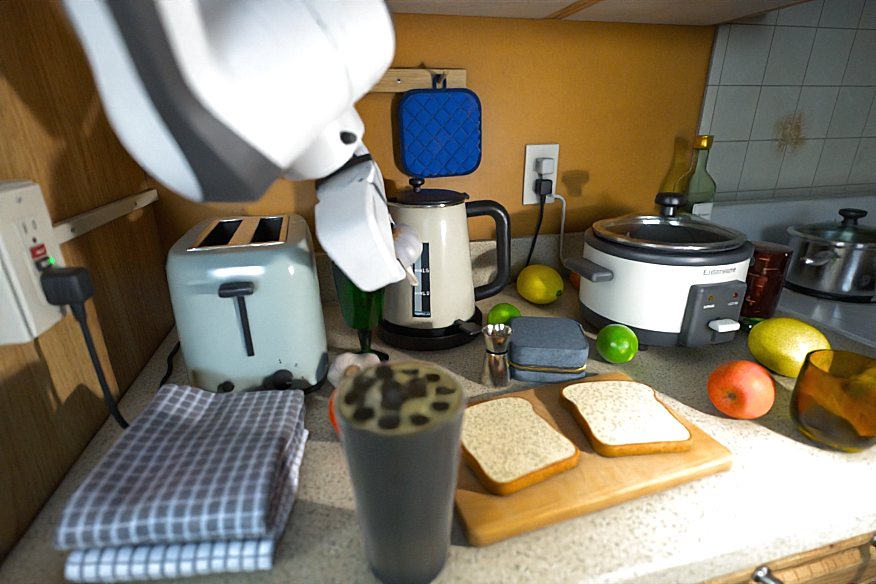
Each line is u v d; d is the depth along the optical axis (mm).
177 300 474
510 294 877
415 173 793
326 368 576
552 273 793
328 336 711
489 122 817
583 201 921
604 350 602
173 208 738
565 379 566
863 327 719
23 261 349
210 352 490
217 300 474
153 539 307
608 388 509
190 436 379
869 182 1085
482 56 774
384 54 280
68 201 491
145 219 694
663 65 861
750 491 401
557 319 637
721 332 613
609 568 334
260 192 259
